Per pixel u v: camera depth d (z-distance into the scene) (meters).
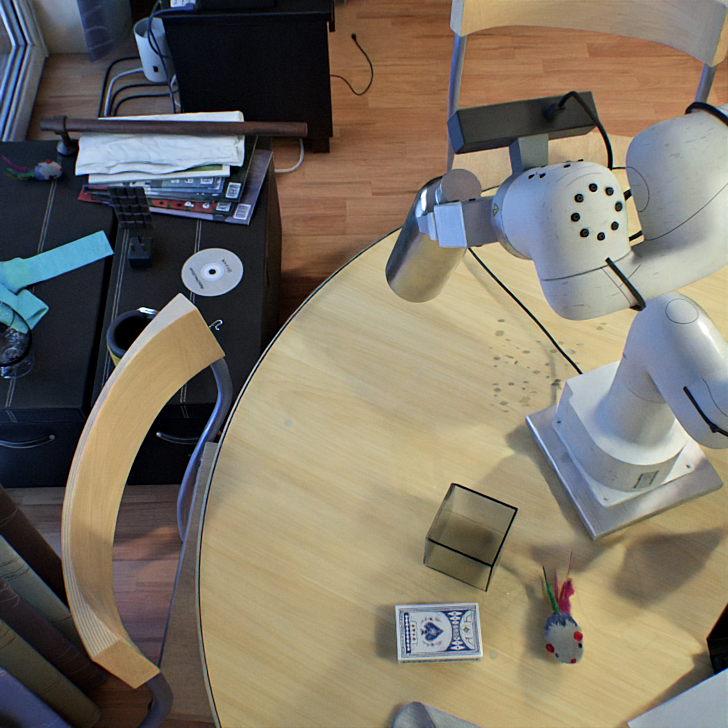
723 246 0.752
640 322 0.987
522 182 0.775
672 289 0.762
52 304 1.891
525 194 0.755
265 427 1.242
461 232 0.834
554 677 1.066
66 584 1.092
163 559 1.938
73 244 1.972
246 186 2.048
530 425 1.222
